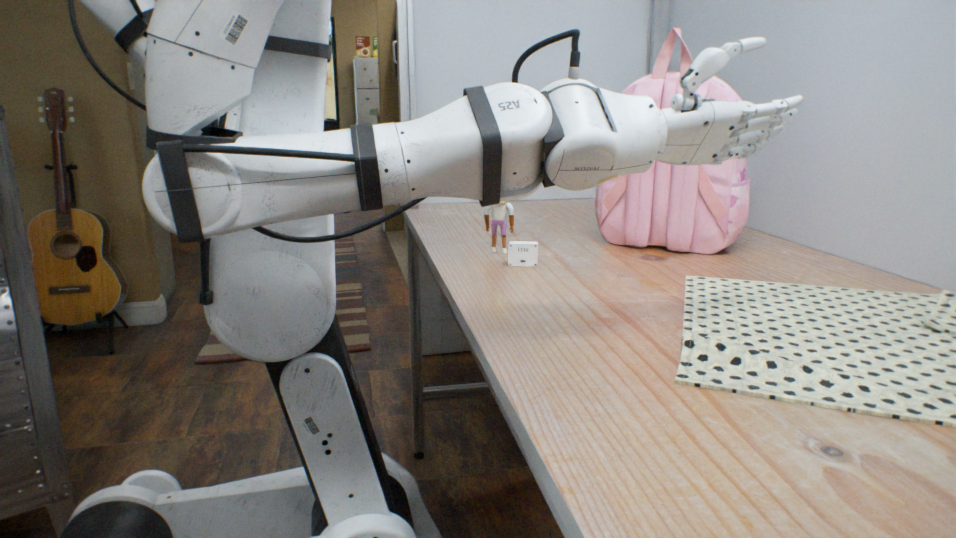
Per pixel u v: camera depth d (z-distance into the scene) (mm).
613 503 478
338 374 877
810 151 1259
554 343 786
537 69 1778
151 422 2185
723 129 691
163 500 1012
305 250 794
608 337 805
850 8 1145
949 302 899
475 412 2241
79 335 2985
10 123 2816
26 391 1490
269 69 778
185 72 562
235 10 559
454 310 962
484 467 1910
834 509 471
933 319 827
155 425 2165
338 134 626
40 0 2730
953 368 701
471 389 1931
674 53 1750
